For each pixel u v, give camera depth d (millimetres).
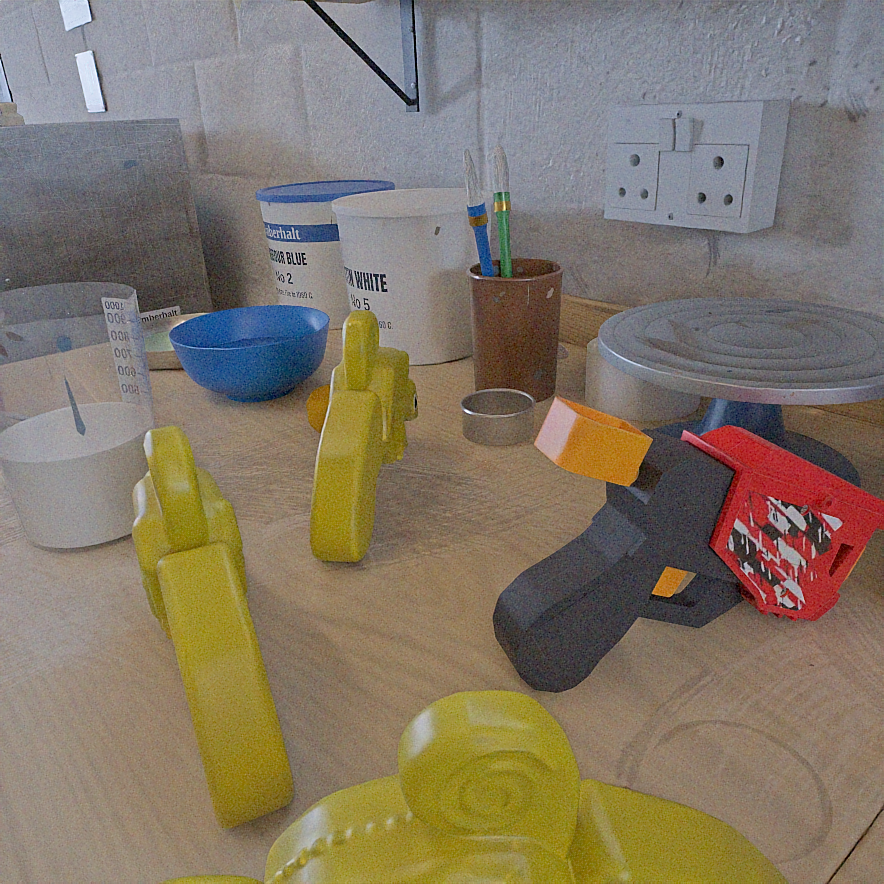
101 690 356
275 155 1252
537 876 162
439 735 156
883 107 551
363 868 162
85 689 357
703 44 640
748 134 587
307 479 549
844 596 397
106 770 312
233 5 1214
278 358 652
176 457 299
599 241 788
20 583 441
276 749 276
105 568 452
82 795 301
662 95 683
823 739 311
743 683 342
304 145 1173
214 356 640
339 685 352
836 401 390
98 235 1251
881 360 423
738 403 481
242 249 1458
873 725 316
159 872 269
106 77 1741
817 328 483
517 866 162
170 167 1292
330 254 869
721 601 366
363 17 969
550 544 455
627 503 326
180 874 268
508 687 346
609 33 705
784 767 299
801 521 340
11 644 390
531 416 592
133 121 1233
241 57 1239
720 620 383
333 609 405
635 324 510
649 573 330
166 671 366
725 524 323
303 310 757
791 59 590
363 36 983
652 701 334
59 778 309
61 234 1215
